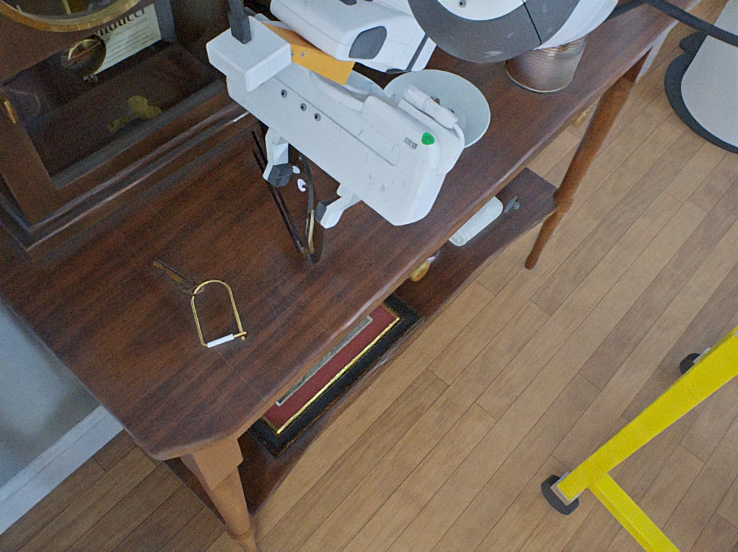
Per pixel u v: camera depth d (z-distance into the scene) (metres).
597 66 0.770
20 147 0.514
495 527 1.261
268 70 0.418
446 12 0.361
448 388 1.390
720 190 1.697
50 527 1.210
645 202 1.663
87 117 0.638
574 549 1.251
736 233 1.634
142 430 0.533
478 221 1.257
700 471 1.339
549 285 1.527
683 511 1.298
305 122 0.549
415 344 1.434
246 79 0.410
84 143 0.622
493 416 1.367
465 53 0.383
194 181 0.654
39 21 0.455
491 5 0.349
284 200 0.650
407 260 0.626
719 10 2.044
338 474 1.290
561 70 0.718
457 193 0.668
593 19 0.433
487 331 1.460
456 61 0.759
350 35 0.436
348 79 0.534
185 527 1.225
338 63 0.484
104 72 0.653
